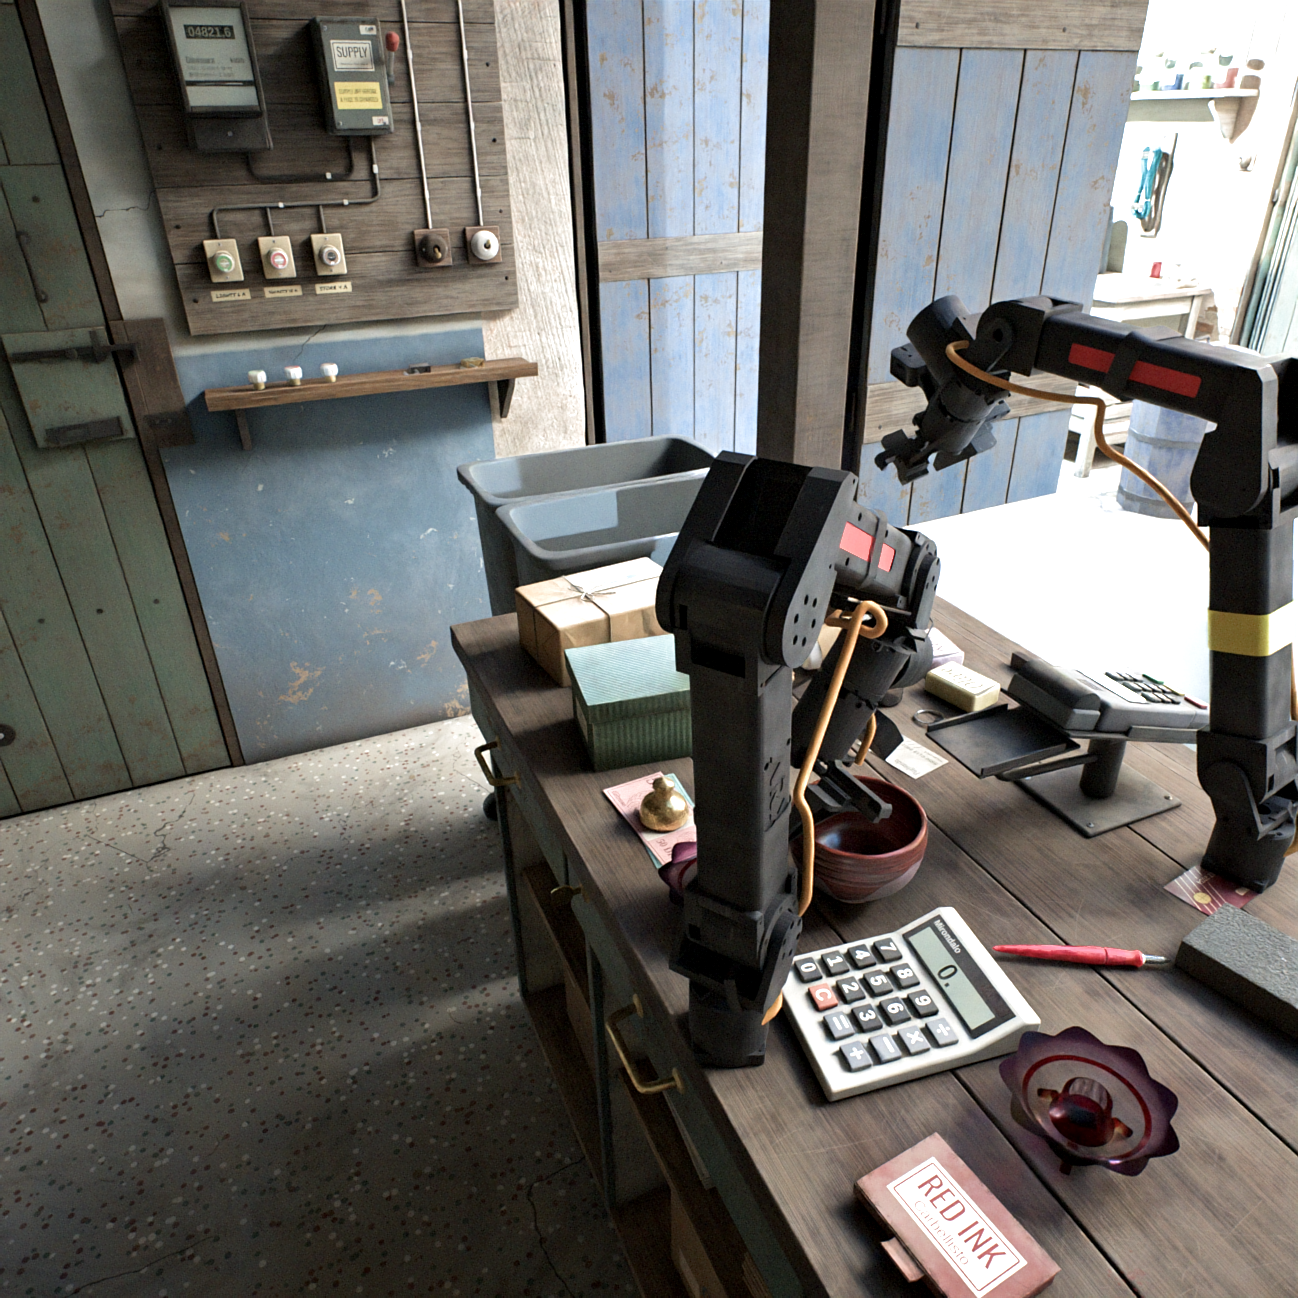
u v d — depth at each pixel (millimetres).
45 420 2042
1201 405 793
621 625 1224
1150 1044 744
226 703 2487
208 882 2189
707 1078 724
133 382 2076
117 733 2410
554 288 2363
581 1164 1586
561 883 1118
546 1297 1408
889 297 1438
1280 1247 610
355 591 2492
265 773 2553
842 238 1366
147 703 2407
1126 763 1065
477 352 2352
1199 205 4273
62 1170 1589
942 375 988
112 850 2290
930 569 757
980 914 868
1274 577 800
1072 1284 593
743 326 2628
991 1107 699
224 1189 1557
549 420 2504
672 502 1881
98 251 1962
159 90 1870
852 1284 594
